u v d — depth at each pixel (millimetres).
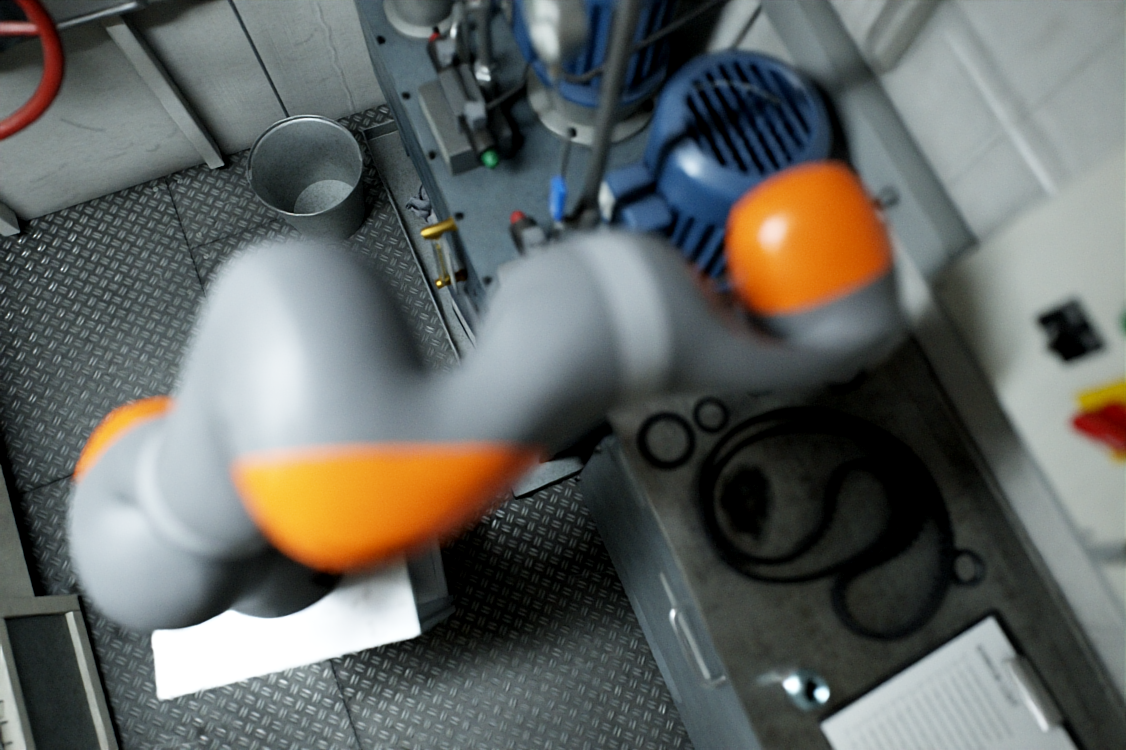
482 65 1167
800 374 544
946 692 999
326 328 422
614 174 989
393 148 2112
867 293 546
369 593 1104
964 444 1041
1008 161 809
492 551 1837
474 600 1803
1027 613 1039
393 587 1109
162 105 1818
